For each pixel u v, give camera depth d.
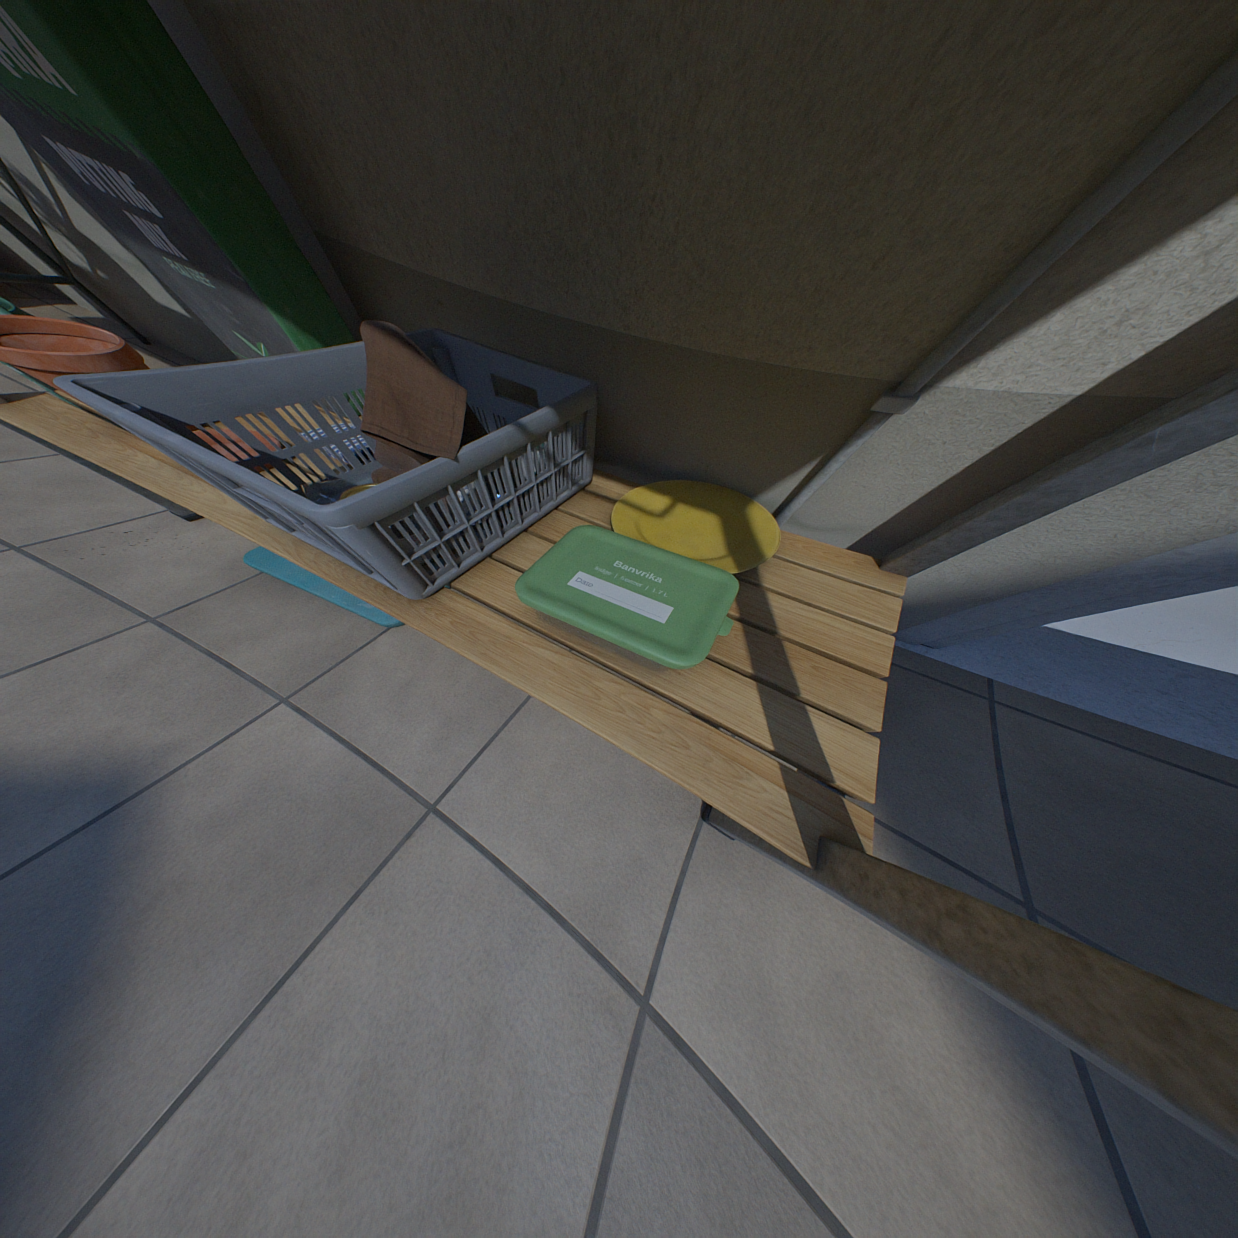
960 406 0.354
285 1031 0.354
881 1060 0.362
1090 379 0.319
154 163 0.430
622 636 0.282
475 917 0.387
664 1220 0.320
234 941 0.382
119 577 0.648
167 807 0.444
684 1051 0.352
